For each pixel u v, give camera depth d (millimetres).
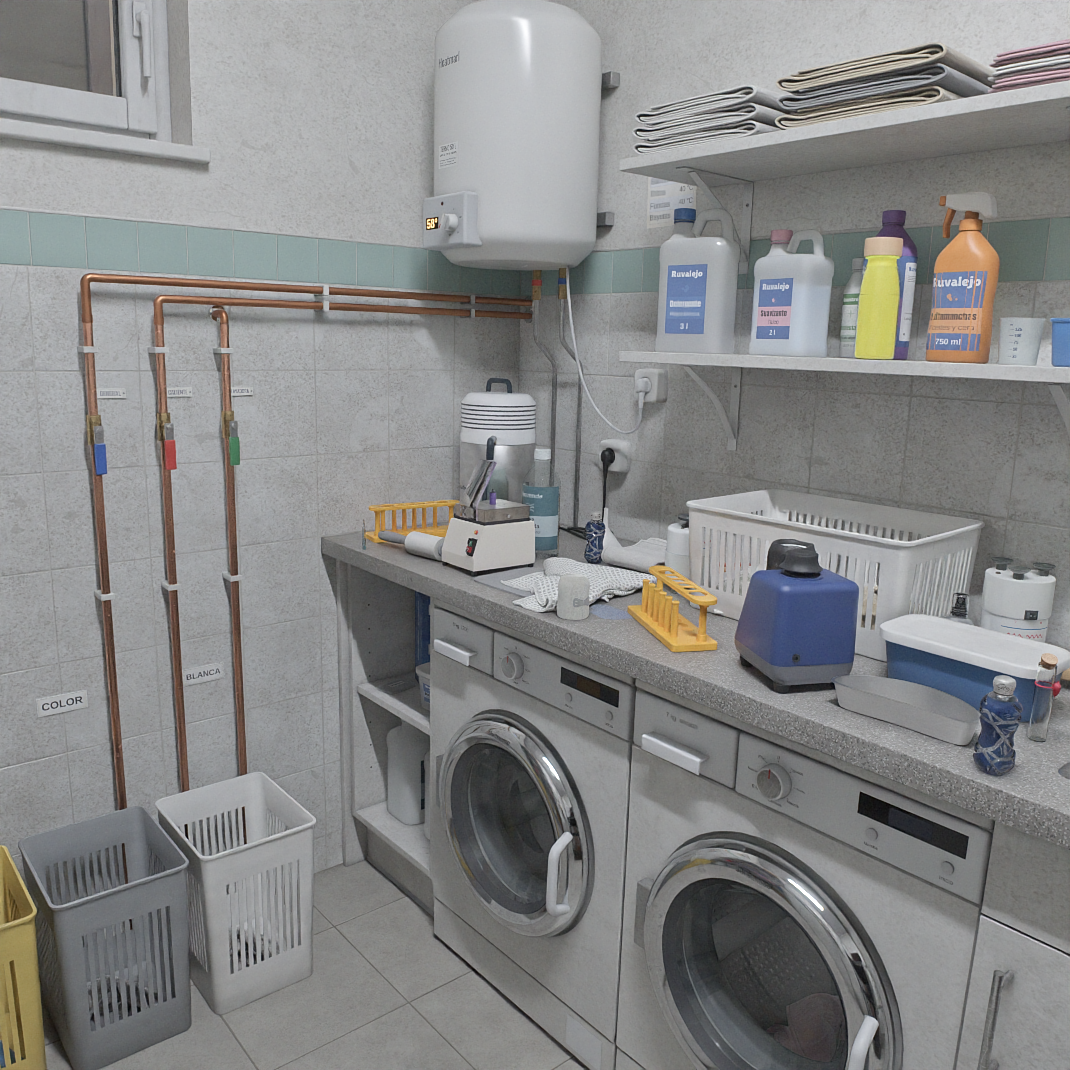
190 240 1933
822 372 1836
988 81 1429
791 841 1324
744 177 1863
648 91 2097
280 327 2096
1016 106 1258
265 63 1969
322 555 2267
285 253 2073
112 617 1962
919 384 1684
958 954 1142
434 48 2069
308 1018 1889
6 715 1856
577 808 1671
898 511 1688
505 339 2518
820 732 1204
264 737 2248
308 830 1937
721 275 1806
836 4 1720
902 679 1332
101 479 1856
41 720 1902
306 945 1992
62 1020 1735
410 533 2086
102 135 1762
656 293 2148
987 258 1412
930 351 1496
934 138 1467
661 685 1417
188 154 1872
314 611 2279
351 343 2219
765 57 1852
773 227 1885
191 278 1948
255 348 2066
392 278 2261
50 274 1772
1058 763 1095
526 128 1956
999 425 1581
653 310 2161
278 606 2213
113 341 1868
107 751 2003
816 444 1865
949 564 1505
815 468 1874
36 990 1625
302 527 2219
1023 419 1549
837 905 1264
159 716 2067
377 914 2246
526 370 2542
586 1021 1747
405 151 2223
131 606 1985
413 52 2190
